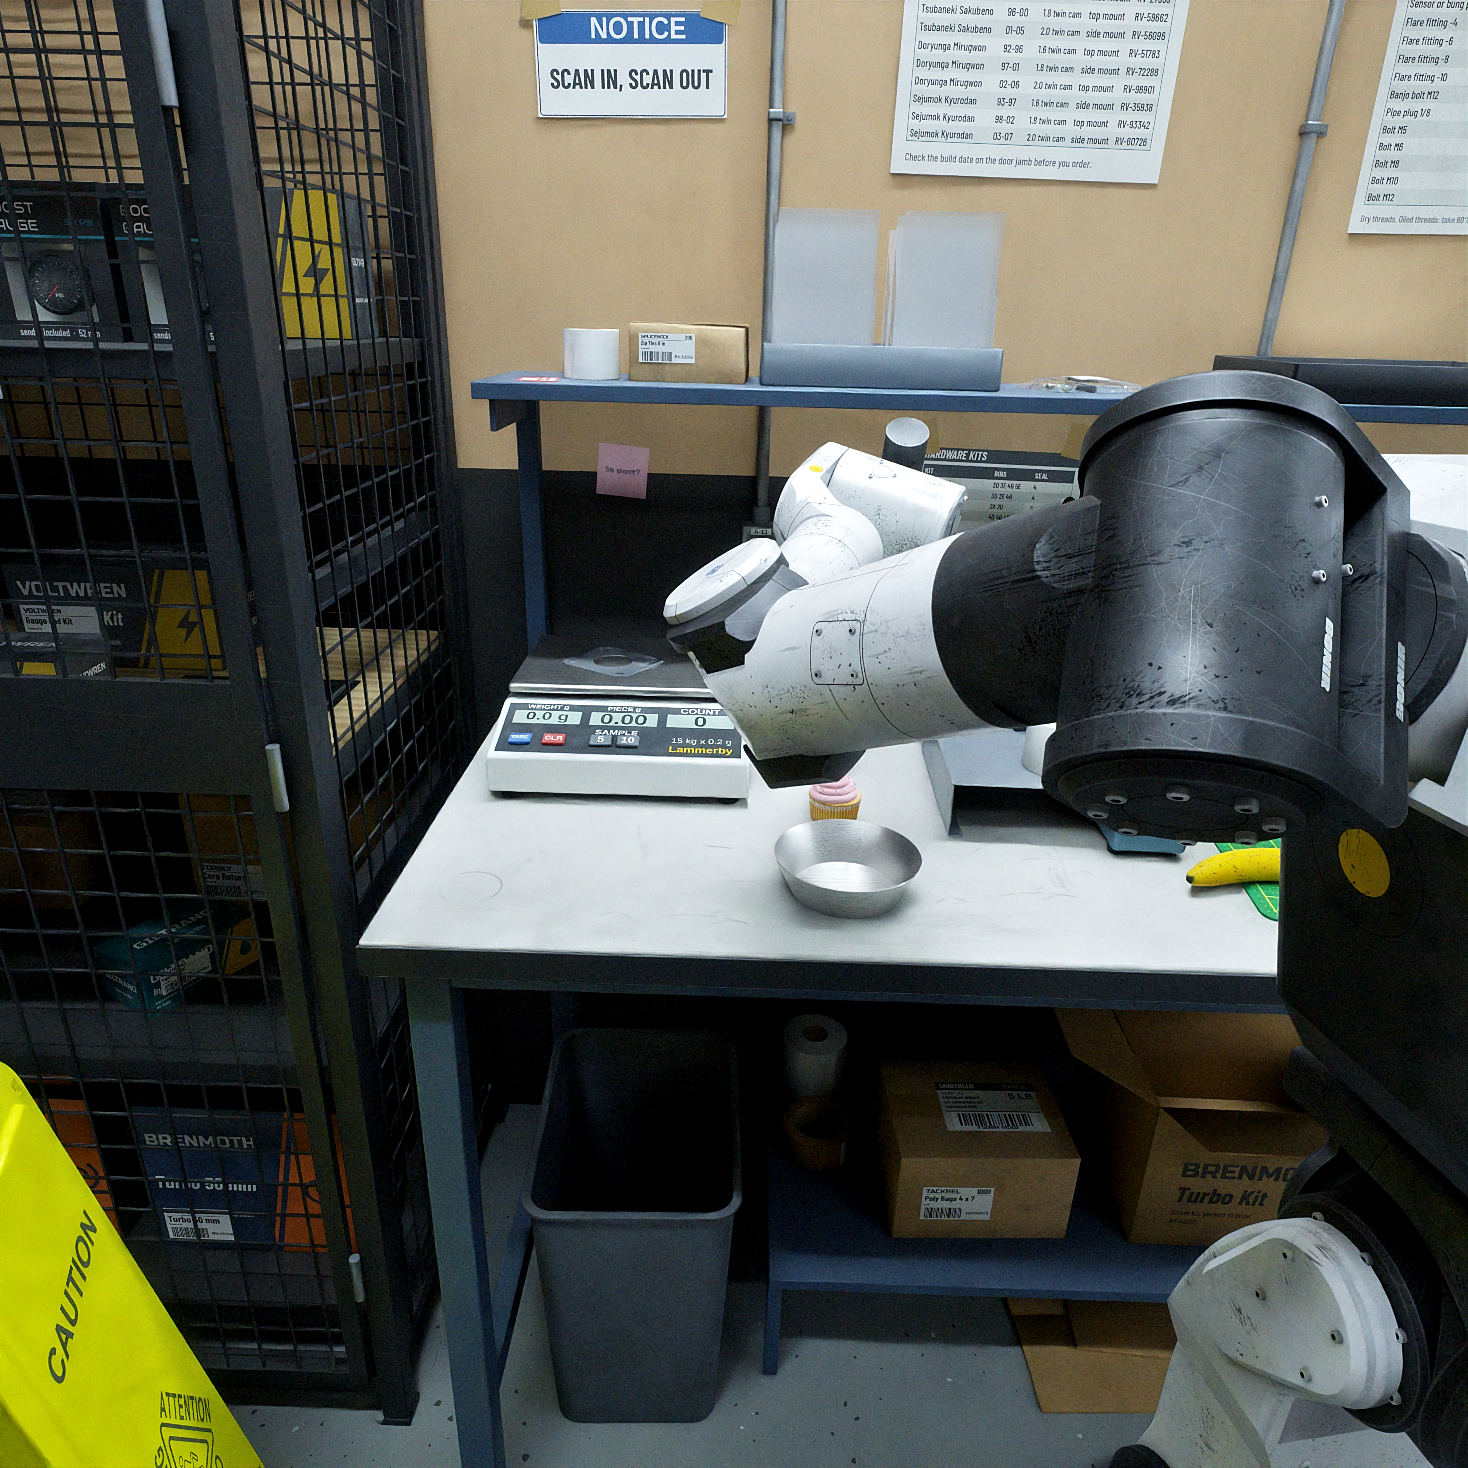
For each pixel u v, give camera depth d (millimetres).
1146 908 1028
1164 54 1316
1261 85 1328
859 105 1346
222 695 995
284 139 1375
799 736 516
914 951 949
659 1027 1922
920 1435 1426
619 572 1592
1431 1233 478
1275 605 328
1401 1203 495
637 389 1229
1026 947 959
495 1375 1250
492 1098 1935
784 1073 1728
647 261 1423
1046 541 387
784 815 1198
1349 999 468
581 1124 1615
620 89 1343
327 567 1179
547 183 1389
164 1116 1206
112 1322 940
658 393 1230
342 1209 1255
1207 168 1365
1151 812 360
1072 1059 1833
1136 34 1308
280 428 943
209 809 1526
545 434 1515
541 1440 1408
